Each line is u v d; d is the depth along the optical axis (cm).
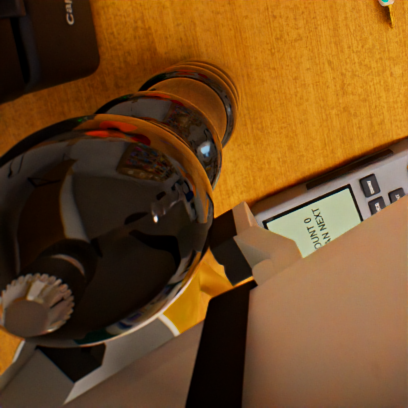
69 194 7.8
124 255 8.1
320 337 6.4
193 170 9.8
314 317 6.8
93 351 10.5
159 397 6.5
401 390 5.3
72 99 26.2
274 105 28.8
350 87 29.6
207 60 26.1
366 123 30.3
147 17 26.3
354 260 7.6
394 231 7.9
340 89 29.5
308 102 29.2
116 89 26.6
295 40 28.3
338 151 30.2
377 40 29.4
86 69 23.6
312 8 28.2
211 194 10.4
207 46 27.3
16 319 6.7
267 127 28.9
